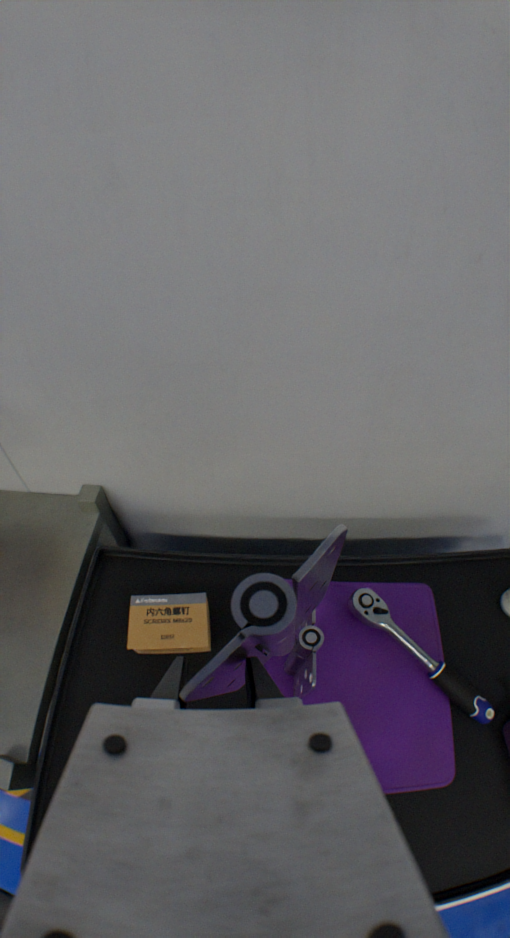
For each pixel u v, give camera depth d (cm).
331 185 23.6
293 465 48.3
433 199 23.1
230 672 13.0
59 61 15.3
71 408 42.9
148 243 28.1
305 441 45.0
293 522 58.4
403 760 28.1
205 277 30.5
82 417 43.9
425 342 33.5
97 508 52.8
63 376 39.2
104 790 5.4
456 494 51.3
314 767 6.4
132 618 38.1
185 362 37.5
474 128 17.7
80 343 36.0
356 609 39.0
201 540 64.2
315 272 29.5
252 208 25.7
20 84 16.2
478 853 18.2
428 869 18.3
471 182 21.2
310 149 21.6
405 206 24.0
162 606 39.3
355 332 33.6
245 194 24.8
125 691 35.3
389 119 18.8
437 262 27.2
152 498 55.7
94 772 5.9
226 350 36.2
